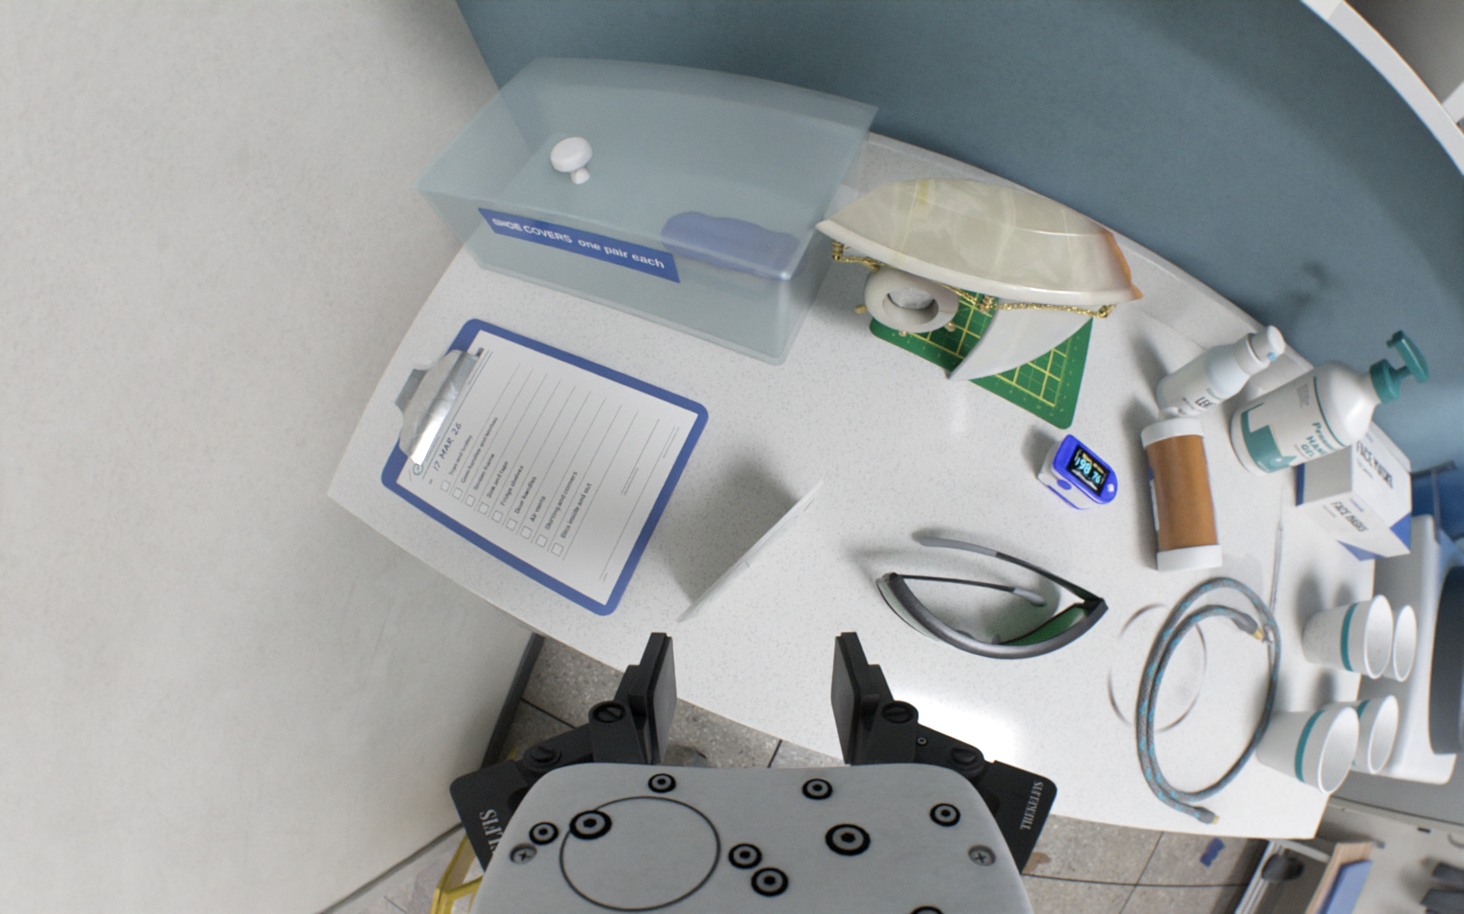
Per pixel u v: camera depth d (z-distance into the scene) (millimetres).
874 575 318
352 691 548
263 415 336
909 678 300
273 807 395
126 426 199
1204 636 282
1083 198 315
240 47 160
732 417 352
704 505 337
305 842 453
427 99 355
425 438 354
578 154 244
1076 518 317
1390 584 249
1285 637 268
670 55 344
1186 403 299
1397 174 93
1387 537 215
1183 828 239
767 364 360
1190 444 273
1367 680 242
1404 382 195
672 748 1106
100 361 164
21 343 94
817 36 285
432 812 843
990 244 195
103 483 185
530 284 394
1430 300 124
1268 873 629
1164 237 297
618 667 313
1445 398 155
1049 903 893
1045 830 964
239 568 341
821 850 70
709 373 361
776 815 79
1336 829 557
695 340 369
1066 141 276
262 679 384
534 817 78
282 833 407
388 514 351
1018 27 211
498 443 355
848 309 368
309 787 468
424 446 354
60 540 147
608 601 322
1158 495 293
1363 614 194
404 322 474
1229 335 308
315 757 480
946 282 223
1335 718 173
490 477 348
